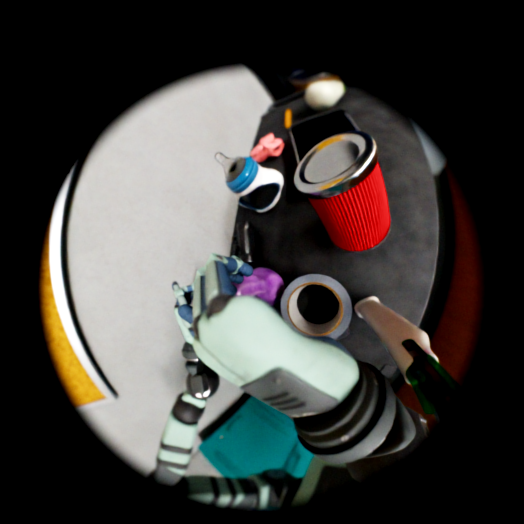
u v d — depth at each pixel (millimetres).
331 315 181
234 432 445
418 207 78
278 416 591
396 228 108
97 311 114
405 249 105
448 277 285
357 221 79
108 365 124
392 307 123
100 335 118
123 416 117
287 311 181
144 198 146
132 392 164
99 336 116
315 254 189
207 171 229
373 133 77
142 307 200
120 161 73
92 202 67
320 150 62
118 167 76
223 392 549
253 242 240
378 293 135
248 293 155
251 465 261
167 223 206
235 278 103
